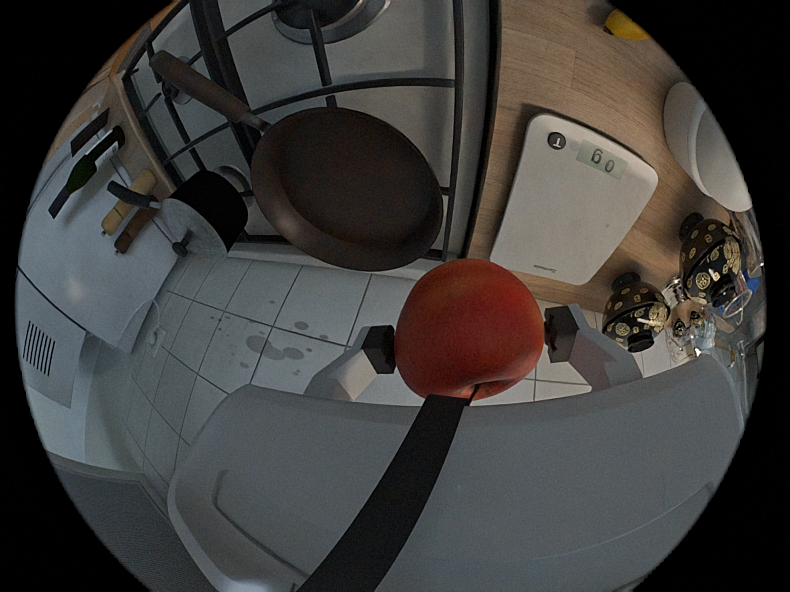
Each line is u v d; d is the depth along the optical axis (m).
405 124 0.209
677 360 0.149
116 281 0.293
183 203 0.213
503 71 0.102
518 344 0.064
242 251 0.447
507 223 0.232
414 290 0.091
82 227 0.142
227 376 0.337
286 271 0.441
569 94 0.092
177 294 0.459
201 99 0.097
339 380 0.090
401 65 0.143
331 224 0.328
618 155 0.104
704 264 0.066
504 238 0.253
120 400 0.307
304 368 0.338
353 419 0.057
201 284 0.461
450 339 0.069
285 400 0.071
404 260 0.310
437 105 0.179
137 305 0.376
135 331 0.372
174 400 0.312
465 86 0.150
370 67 0.149
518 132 0.150
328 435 0.055
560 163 0.146
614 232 0.174
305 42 0.115
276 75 0.154
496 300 0.067
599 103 0.082
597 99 0.079
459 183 0.265
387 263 0.330
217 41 0.066
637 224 0.159
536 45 0.065
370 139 0.196
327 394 0.078
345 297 0.396
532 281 0.327
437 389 0.077
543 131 0.127
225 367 0.346
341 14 0.078
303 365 0.341
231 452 0.055
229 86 0.131
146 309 0.411
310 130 0.192
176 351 0.370
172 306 0.440
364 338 0.101
